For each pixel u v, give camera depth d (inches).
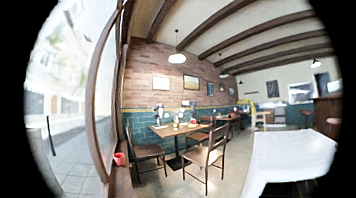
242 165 42.80
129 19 29.98
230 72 154.96
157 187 31.96
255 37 54.07
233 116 86.87
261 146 11.74
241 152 59.51
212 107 109.60
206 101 103.58
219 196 24.13
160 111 60.27
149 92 66.19
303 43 28.20
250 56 90.93
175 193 28.68
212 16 42.72
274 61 87.07
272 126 100.82
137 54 60.96
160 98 71.16
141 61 63.02
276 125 95.03
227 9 32.63
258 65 111.44
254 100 140.46
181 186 33.63
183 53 89.17
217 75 124.17
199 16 45.31
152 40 68.86
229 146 75.73
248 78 148.87
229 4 30.37
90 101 12.30
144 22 46.51
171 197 26.03
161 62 73.52
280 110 97.36
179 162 56.08
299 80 65.44
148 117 64.14
